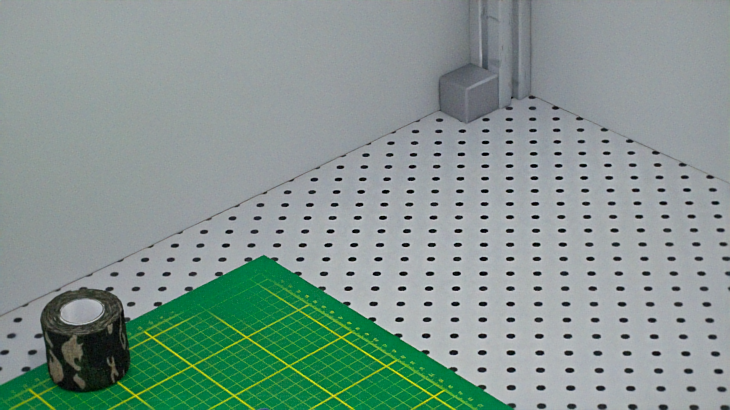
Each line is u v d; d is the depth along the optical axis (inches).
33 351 52.33
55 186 53.52
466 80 62.63
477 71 63.18
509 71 63.14
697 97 58.18
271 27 56.95
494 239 56.32
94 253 55.51
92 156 54.03
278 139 59.00
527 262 55.11
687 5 57.00
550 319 52.46
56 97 52.33
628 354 50.82
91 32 52.30
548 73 63.30
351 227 57.34
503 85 63.21
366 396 49.50
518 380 50.01
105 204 55.07
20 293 54.15
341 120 60.66
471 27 63.10
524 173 59.74
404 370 50.44
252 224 57.78
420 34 61.70
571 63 62.18
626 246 55.62
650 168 59.63
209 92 56.21
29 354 52.21
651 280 53.95
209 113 56.54
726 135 57.83
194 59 55.30
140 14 53.25
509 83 63.39
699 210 57.23
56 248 54.43
